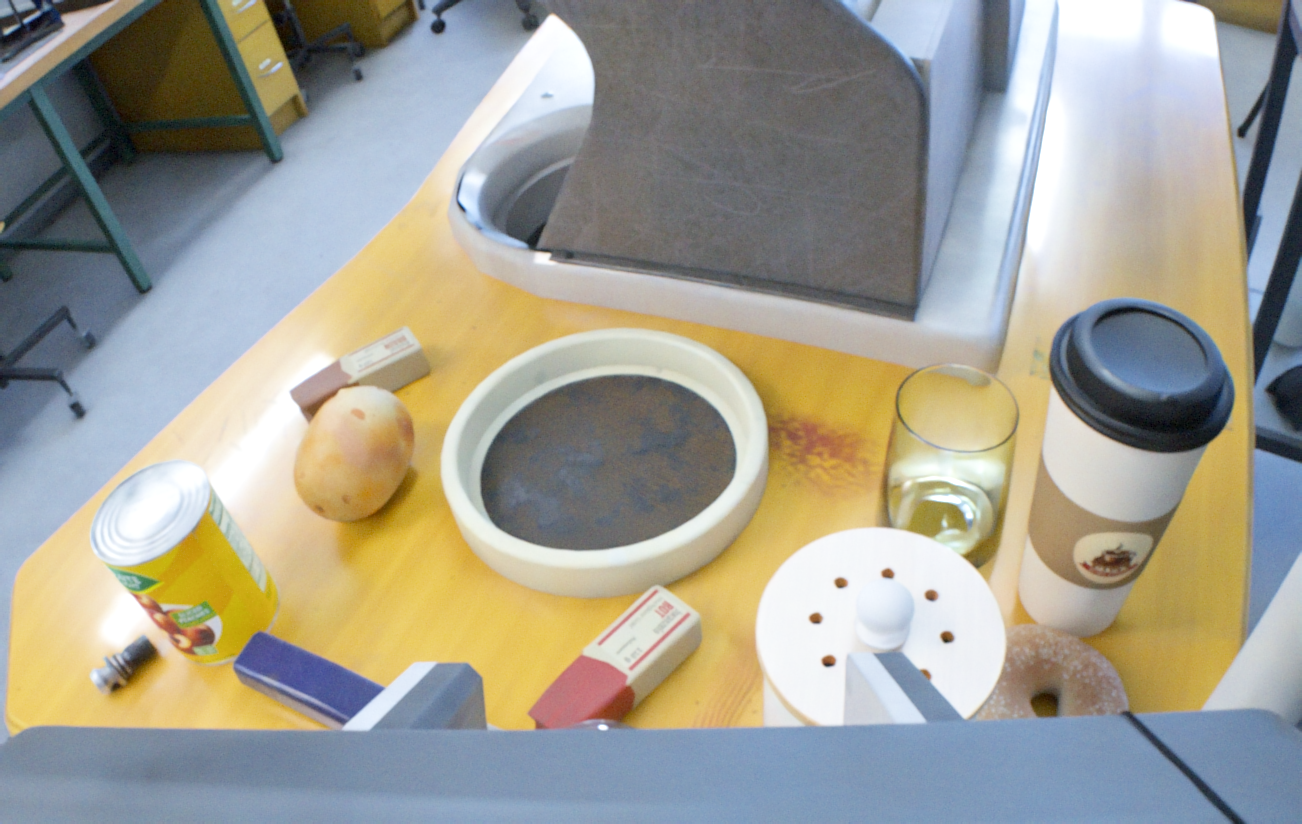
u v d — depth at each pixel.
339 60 3.353
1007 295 0.549
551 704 0.484
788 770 0.053
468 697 0.119
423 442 0.654
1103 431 0.331
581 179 0.609
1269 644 0.166
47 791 0.060
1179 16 0.746
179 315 2.559
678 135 0.542
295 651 0.548
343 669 0.534
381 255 0.803
